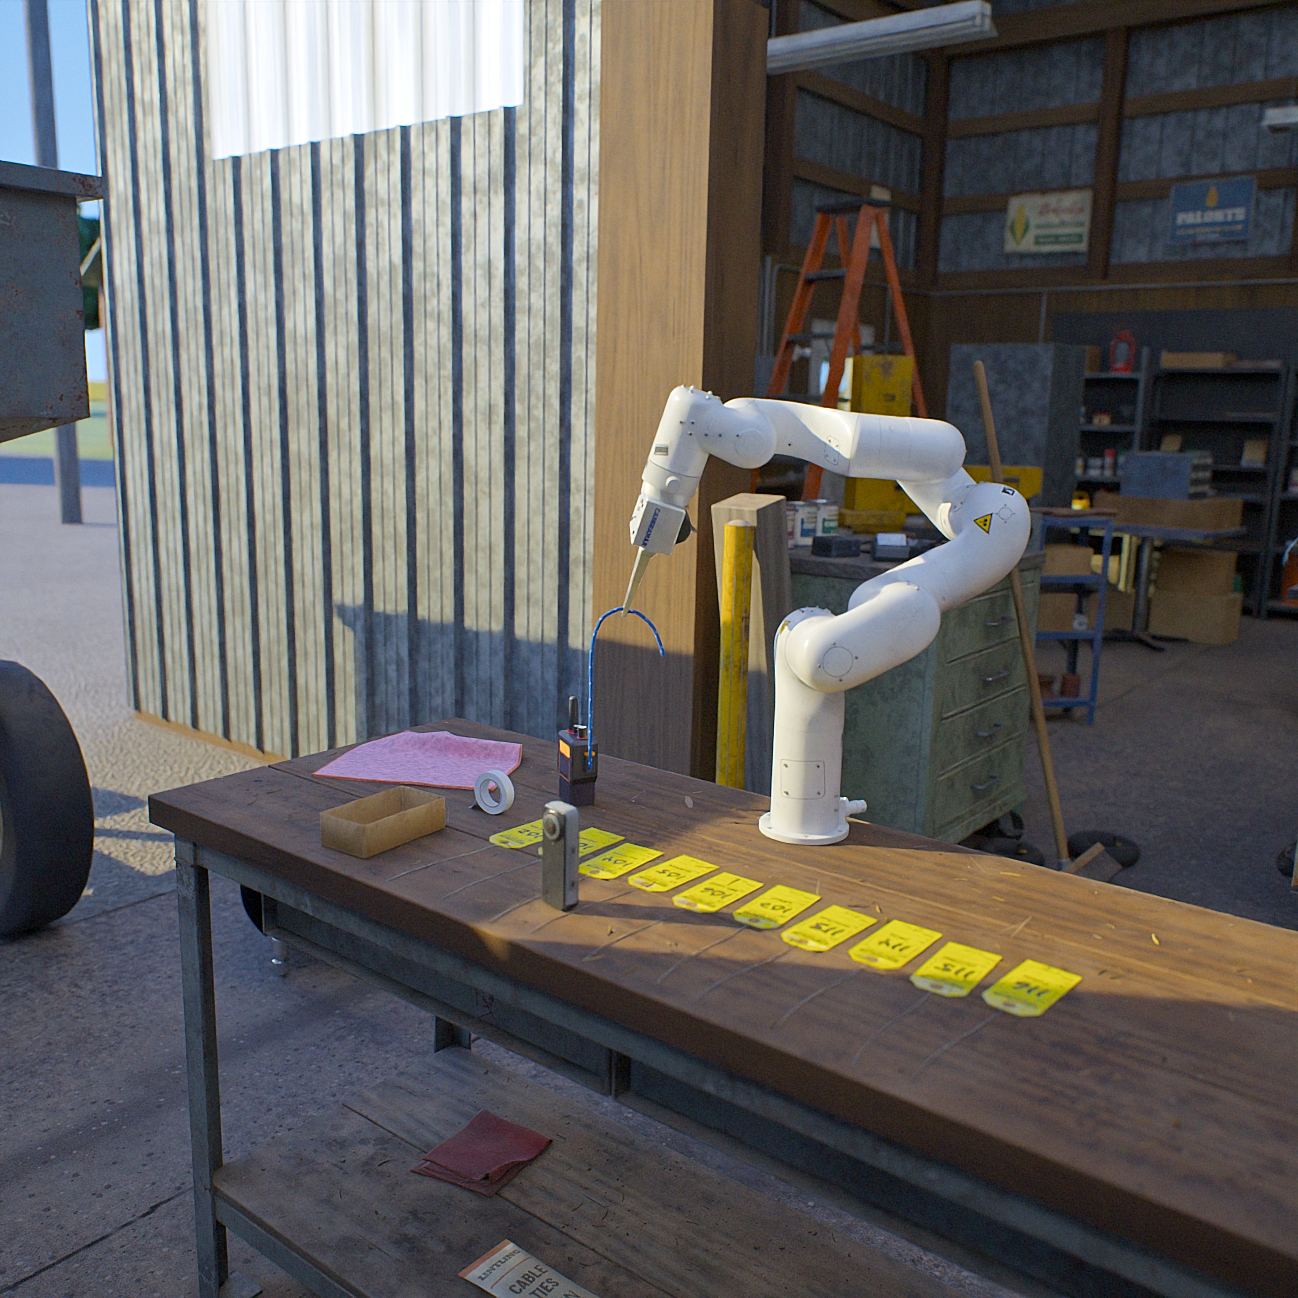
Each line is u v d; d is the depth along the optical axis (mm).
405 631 4127
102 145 4896
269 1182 1898
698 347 3179
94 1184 2226
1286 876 3855
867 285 9513
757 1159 1336
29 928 3193
